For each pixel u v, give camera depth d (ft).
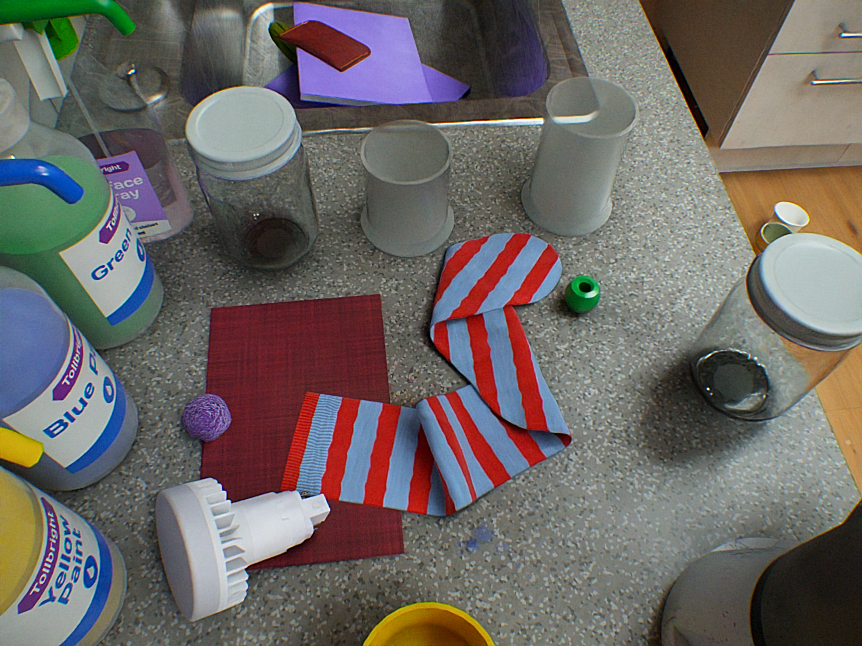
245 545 1.231
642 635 1.301
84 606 1.151
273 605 1.319
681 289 1.746
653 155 2.008
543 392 1.526
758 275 1.253
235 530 1.227
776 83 5.018
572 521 1.419
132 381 1.575
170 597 1.322
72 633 1.150
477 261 1.762
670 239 1.835
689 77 5.982
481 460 1.478
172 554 1.217
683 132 2.065
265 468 1.461
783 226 5.432
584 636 1.299
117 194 1.611
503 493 1.449
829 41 4.724
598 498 1.446
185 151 1.982
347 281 1.740
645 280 1.759
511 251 1.792
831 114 5.346
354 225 1.840
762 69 4.892
